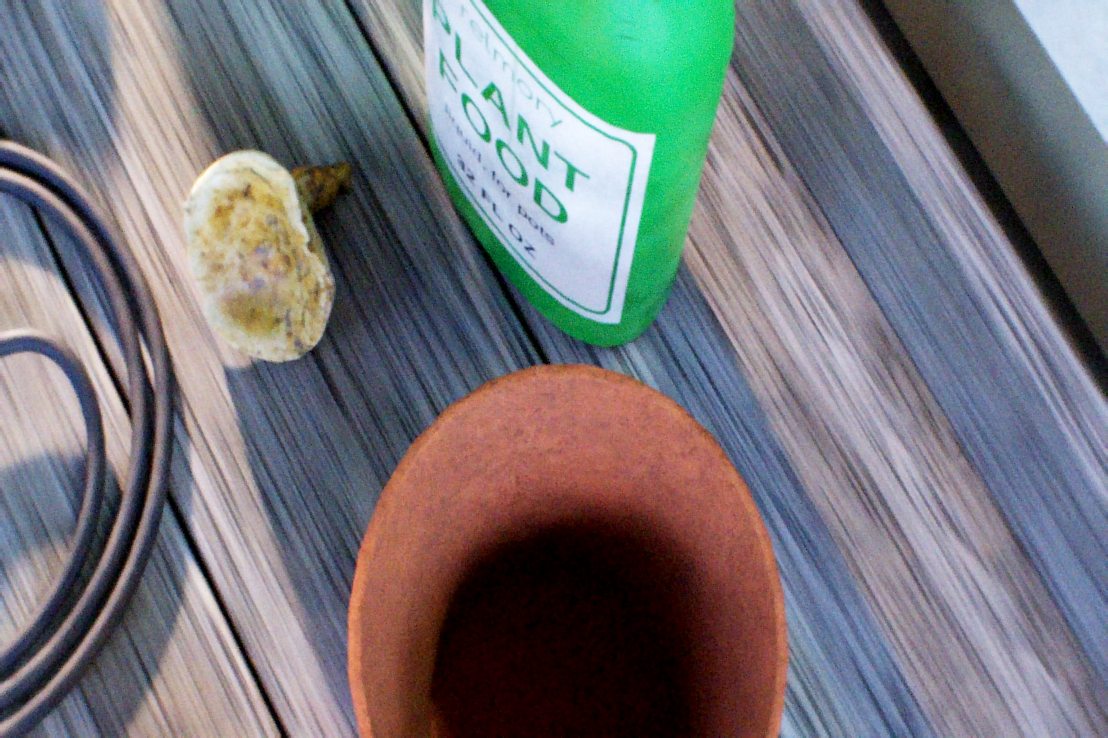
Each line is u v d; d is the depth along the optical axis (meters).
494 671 0.563
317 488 0.583
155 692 0.559
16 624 0.562
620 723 0.560
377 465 0.586
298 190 0.593
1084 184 0.574
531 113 0.498
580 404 0.491
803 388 0.604
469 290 0.607
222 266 0.583
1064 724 0.575
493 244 0.595
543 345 0.604
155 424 0.585
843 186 0.598
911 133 0.557
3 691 0.549
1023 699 0.576
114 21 0.629
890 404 0.604
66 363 0.576
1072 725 0.575
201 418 0.587
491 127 0.531
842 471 0.596
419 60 0.632
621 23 0.448
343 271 0.606
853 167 0.585
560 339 0.604
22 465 0.578
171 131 0.617
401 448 0.588
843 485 0.595
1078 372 0.536
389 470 0.586
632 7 0.445
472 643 0.565
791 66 0.594
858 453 0.598
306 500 0.581
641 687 0.564
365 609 0.462
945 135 0.657
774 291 0.614
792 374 0.605
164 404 0.581
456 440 0.484
